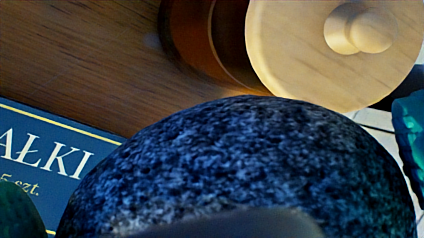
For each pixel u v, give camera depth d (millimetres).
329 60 264
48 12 305
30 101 310
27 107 288
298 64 258
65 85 315
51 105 315
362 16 246
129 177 122
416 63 1200
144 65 331
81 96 320
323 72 264
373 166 122
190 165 119
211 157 118
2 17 296
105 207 122
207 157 119
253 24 248
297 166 116
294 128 121
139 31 326
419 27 282
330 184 116
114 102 328
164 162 121
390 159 126
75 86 318
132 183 121
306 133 120
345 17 255
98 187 126
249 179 115
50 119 293
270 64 253
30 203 140
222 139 120
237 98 133
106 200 123
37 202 299
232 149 118
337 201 115
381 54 275
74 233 126
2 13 296
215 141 120
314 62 261
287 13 251
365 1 265
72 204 131
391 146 1046
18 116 287
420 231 921
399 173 127
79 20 312
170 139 125
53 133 295
